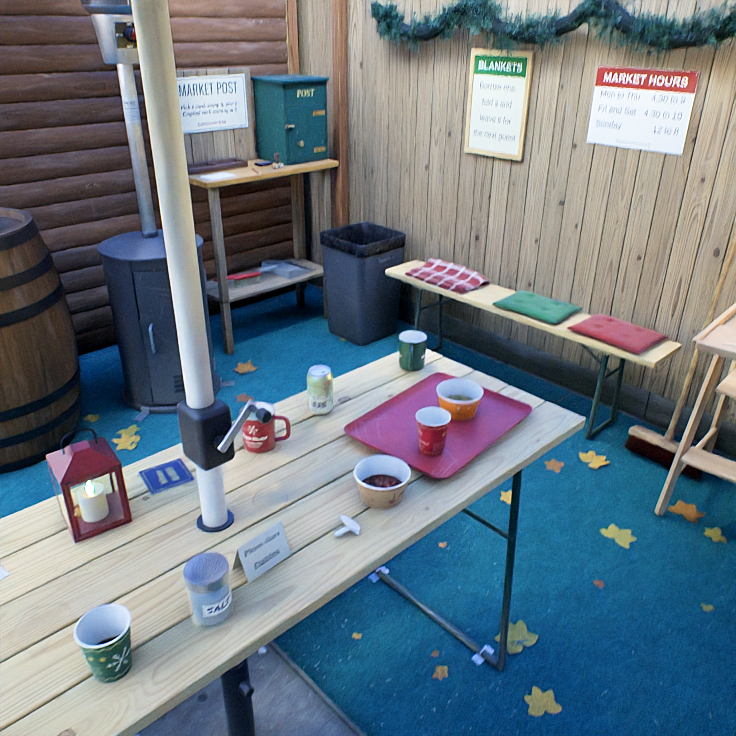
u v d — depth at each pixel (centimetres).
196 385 118.1
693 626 207.7
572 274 318.1
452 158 348.5
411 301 404.8
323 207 385.2
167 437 298.3
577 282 317.5
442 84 338.6
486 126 325.7
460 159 345.0
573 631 205.5
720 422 274.4
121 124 343.2
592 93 284.0
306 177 440.4
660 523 250.1
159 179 102.1
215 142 356.7
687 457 238.5
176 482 145.5
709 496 264.6
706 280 273.8
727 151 253.3
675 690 187.8
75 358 286.2
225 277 353.1
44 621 112.2
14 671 103.7
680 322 287.8
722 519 252.4
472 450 156.9
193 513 136.8
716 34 234.6
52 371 268.5
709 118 254.3
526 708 182.4
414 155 366.7
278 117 354.3
